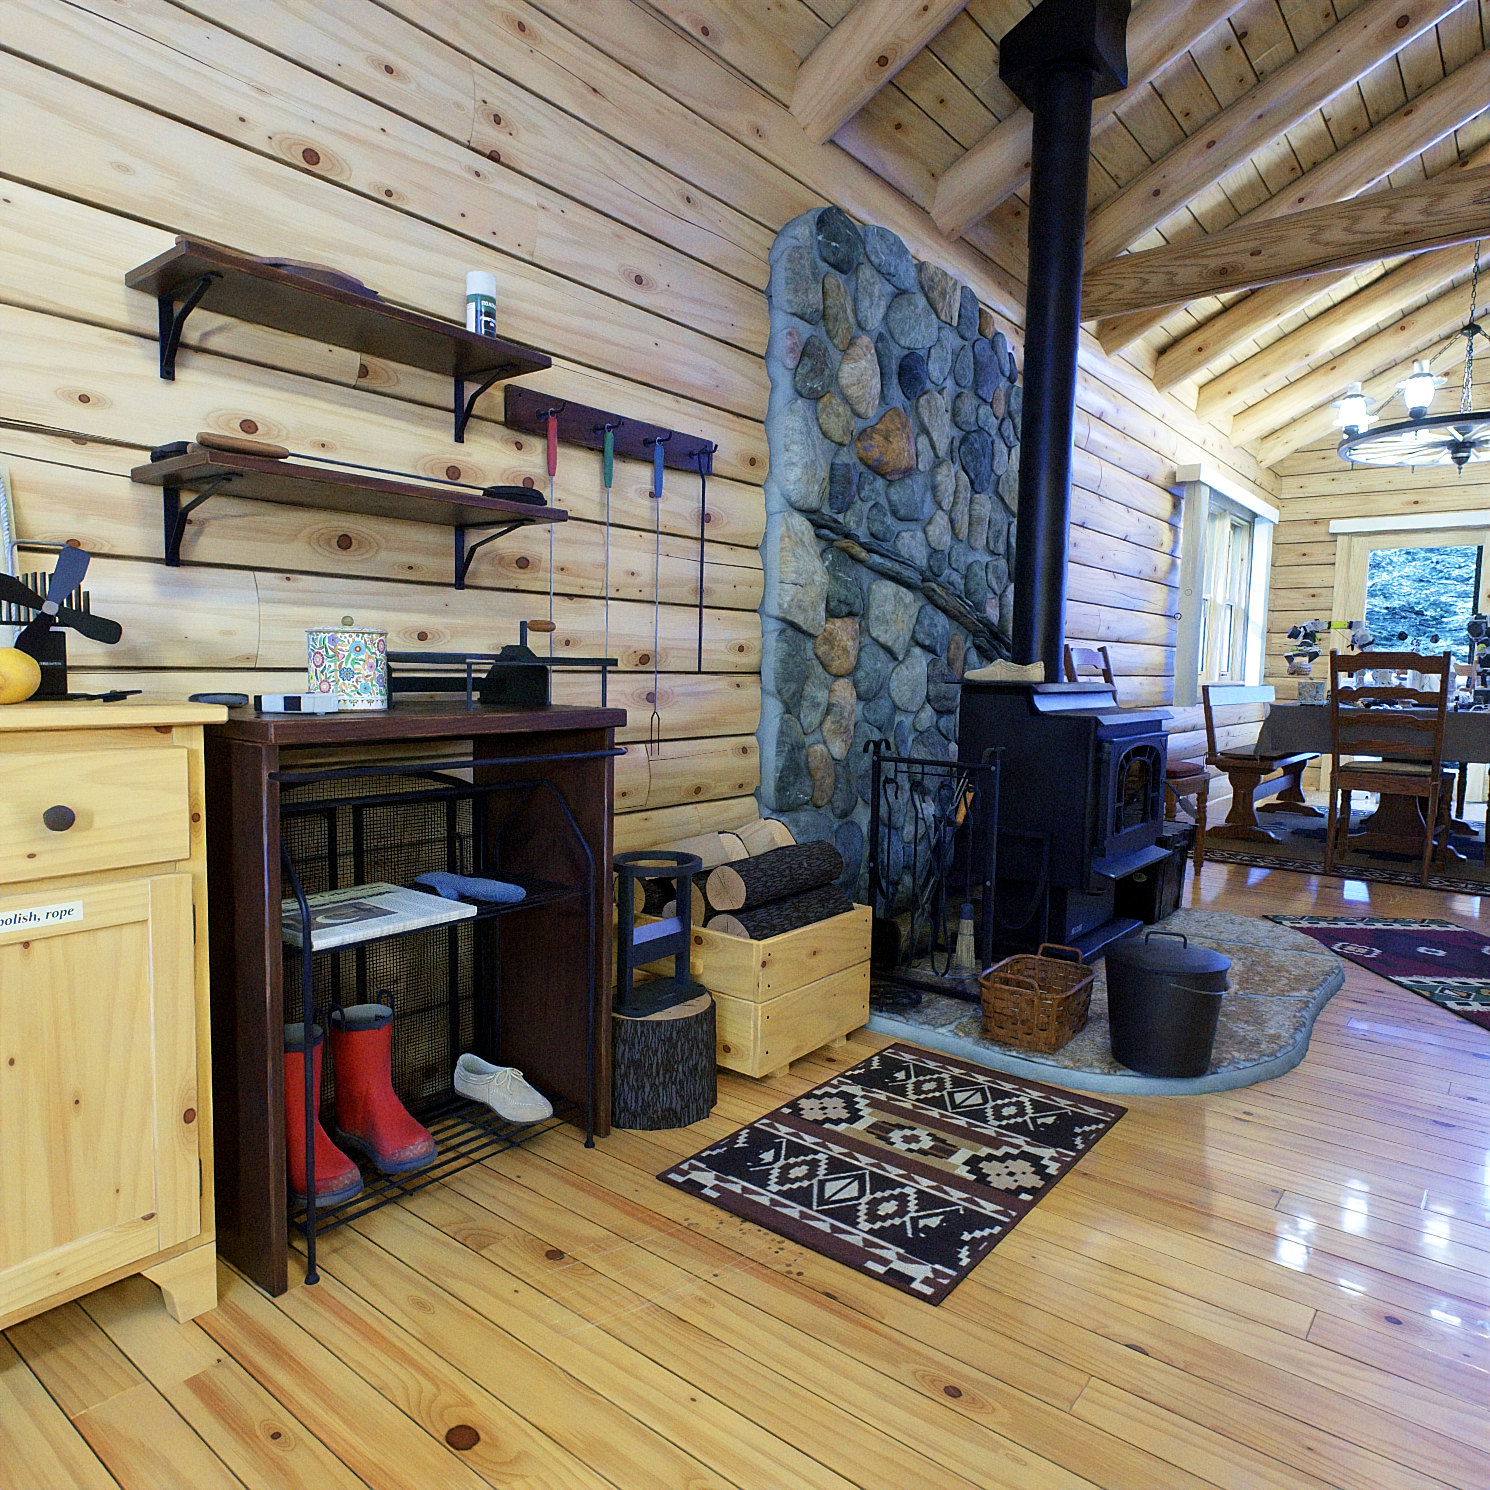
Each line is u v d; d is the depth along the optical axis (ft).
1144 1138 6.642
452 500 5.801
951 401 11.938
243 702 5.469
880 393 10.695
